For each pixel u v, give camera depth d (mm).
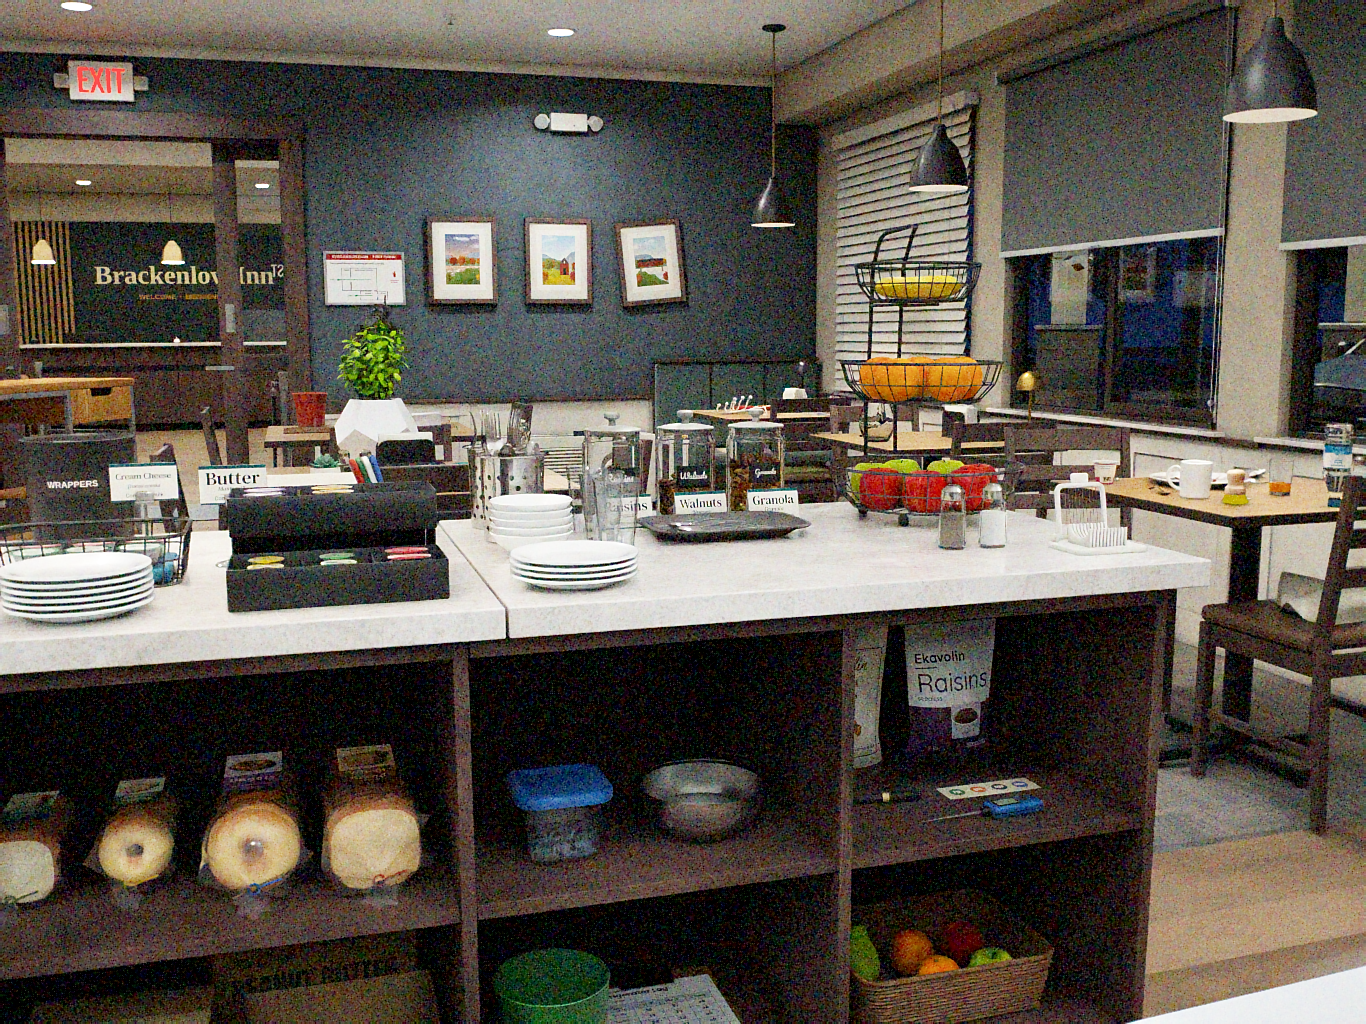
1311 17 4067
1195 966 2360
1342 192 3982
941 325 6460
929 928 2175
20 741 1933
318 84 7058
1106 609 1928
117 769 2035
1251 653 3156
